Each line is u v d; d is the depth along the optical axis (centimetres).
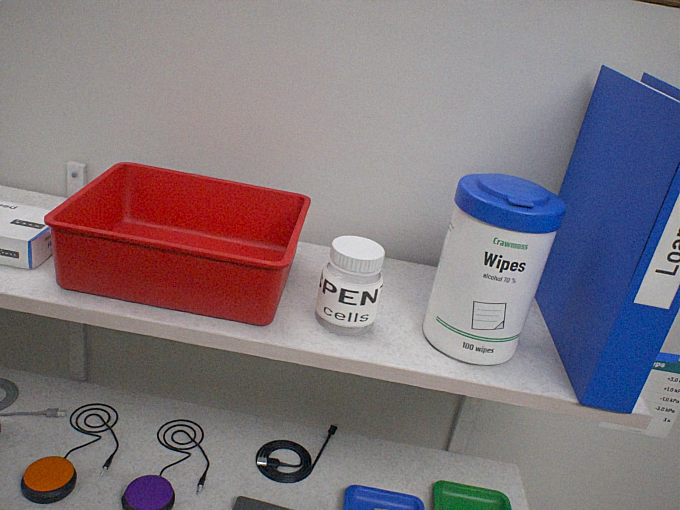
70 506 79.6
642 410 64.3
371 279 80.6
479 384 63.9
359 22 76.2
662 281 57.1
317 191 85.6
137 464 87.5
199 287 64.7
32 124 85.2
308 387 99.1
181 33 78.6
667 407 94.7
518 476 97.7
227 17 77.3
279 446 94.5
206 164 85.4
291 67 79.1
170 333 64.7
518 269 61.6
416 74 78.2
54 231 63.3
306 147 83.2
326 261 83.1
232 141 83.7
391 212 85.9
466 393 64.5
